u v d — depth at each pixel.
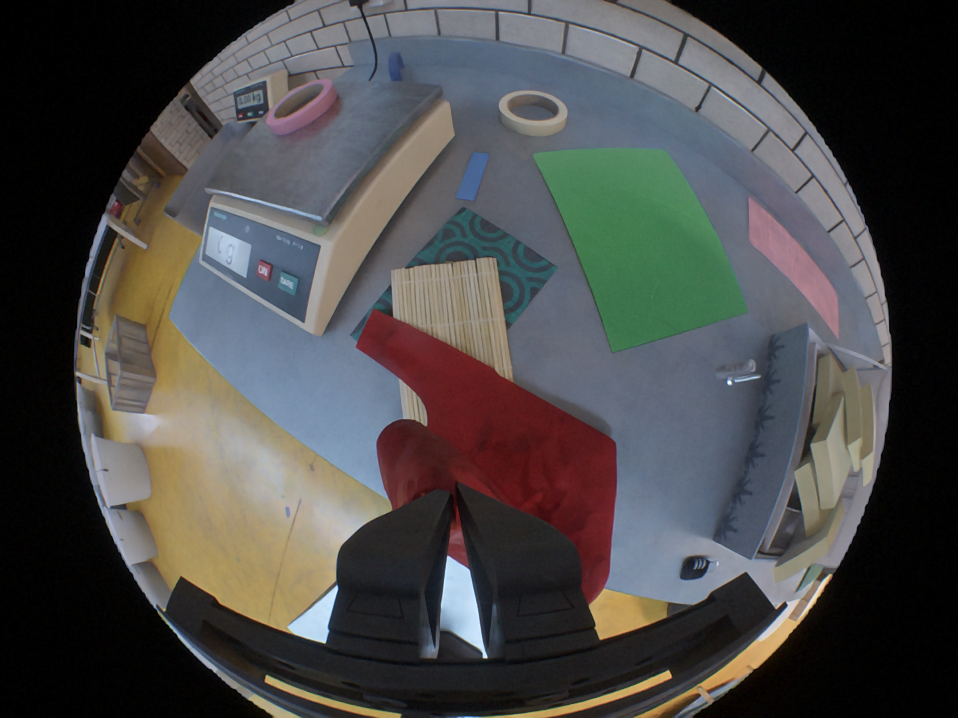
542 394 0.342
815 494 0.184
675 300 0.347
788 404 0.261
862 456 0.115
